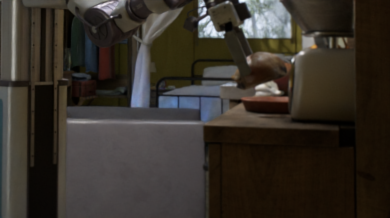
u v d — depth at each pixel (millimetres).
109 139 3278
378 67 1353
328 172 1368
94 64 9702
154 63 9812
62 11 2310
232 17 1594
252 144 1409
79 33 9727
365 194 1349
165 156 3247
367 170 1350
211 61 9645
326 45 2067
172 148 3247
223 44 9747
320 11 1462
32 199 2205
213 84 9269
